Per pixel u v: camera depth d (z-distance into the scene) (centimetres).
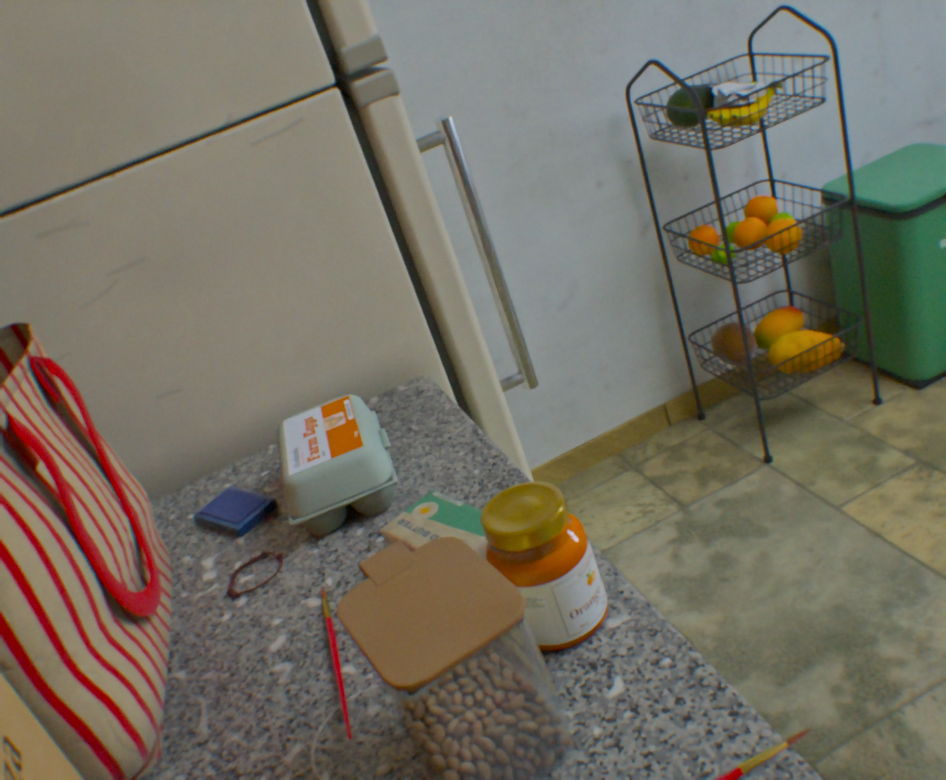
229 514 92.4
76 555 64.2
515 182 207.6
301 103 97.0
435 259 108.5
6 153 88.7
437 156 199.0
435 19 188.8
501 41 195.3
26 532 59.0
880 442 214.5
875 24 227.4
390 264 106.7
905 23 230.4
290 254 102.1
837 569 184.7
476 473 87.5
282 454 87.9
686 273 233.0
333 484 83.4
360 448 84.0
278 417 108.3
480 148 201.9
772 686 165.4
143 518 83.3
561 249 217.8
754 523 203.9
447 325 112.2
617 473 236.2
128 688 65.5
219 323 101.9
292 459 86.1
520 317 220.2
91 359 98.3
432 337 113.4
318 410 93.6
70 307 95.7
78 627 62.5
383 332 109.4
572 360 229.8
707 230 216.0
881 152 241.8
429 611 52.9
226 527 91.1
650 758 54.7
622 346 233.8
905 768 144.6
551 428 234.7
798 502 205.4
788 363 215.6
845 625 172.1
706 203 227.9
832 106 231.3
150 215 95.4
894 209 206.3
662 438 243.3
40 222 91.9
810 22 190.0
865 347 238.3
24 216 91.2
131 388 100.9
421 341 111.6
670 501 219.6
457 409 99.7
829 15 221.8
